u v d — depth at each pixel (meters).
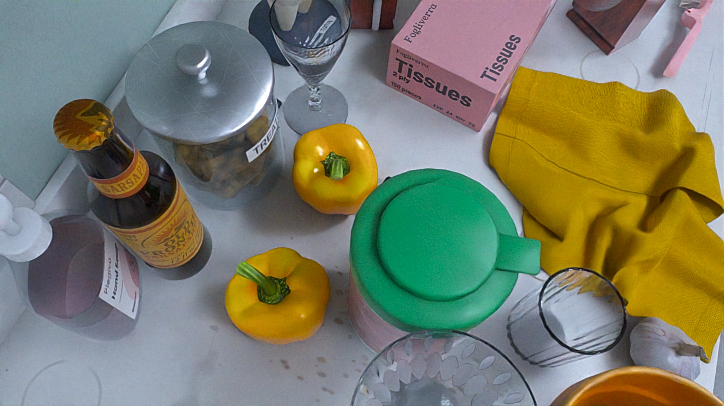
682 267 0.517
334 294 0.508
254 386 0.474
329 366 0.483
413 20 0.551
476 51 0.538
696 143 0.544
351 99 0.594
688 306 0.512
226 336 0.490
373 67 0.612
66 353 0.479
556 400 0.376
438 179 0.369
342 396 0.473
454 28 0.549
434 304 0.335
